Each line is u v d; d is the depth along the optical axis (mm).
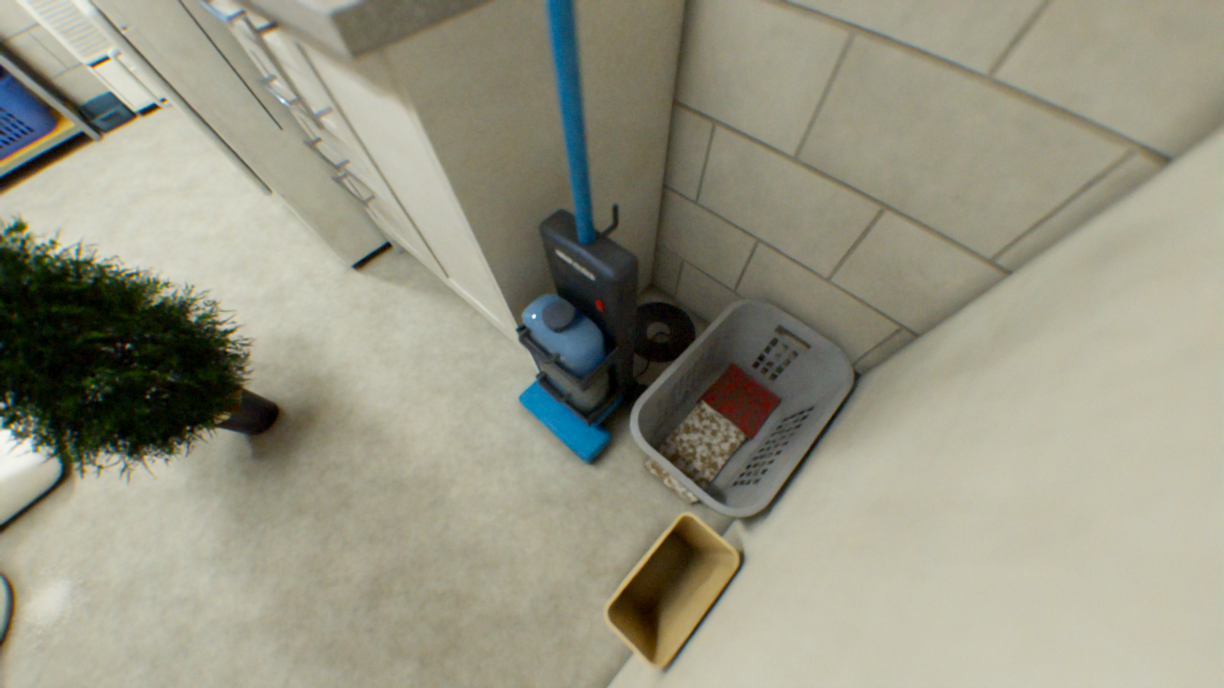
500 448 1076
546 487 1030
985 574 241
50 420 686
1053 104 409
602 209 816
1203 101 331
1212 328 214
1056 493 237
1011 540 242
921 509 351
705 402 1097
